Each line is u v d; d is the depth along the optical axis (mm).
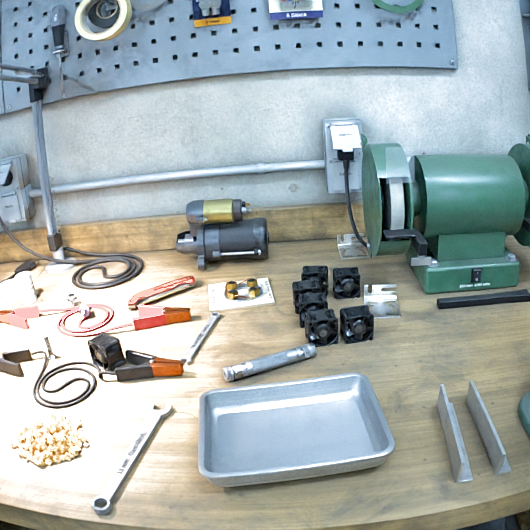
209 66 902
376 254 786
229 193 1015
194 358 684
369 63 892
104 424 564
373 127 956
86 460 506
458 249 781
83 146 978
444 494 427
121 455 515
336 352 671
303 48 885
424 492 434
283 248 1006
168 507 445
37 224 1047
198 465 454
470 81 908
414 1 819
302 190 1010
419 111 939
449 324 703
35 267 1024
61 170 998
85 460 506
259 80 925
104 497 447
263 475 448
